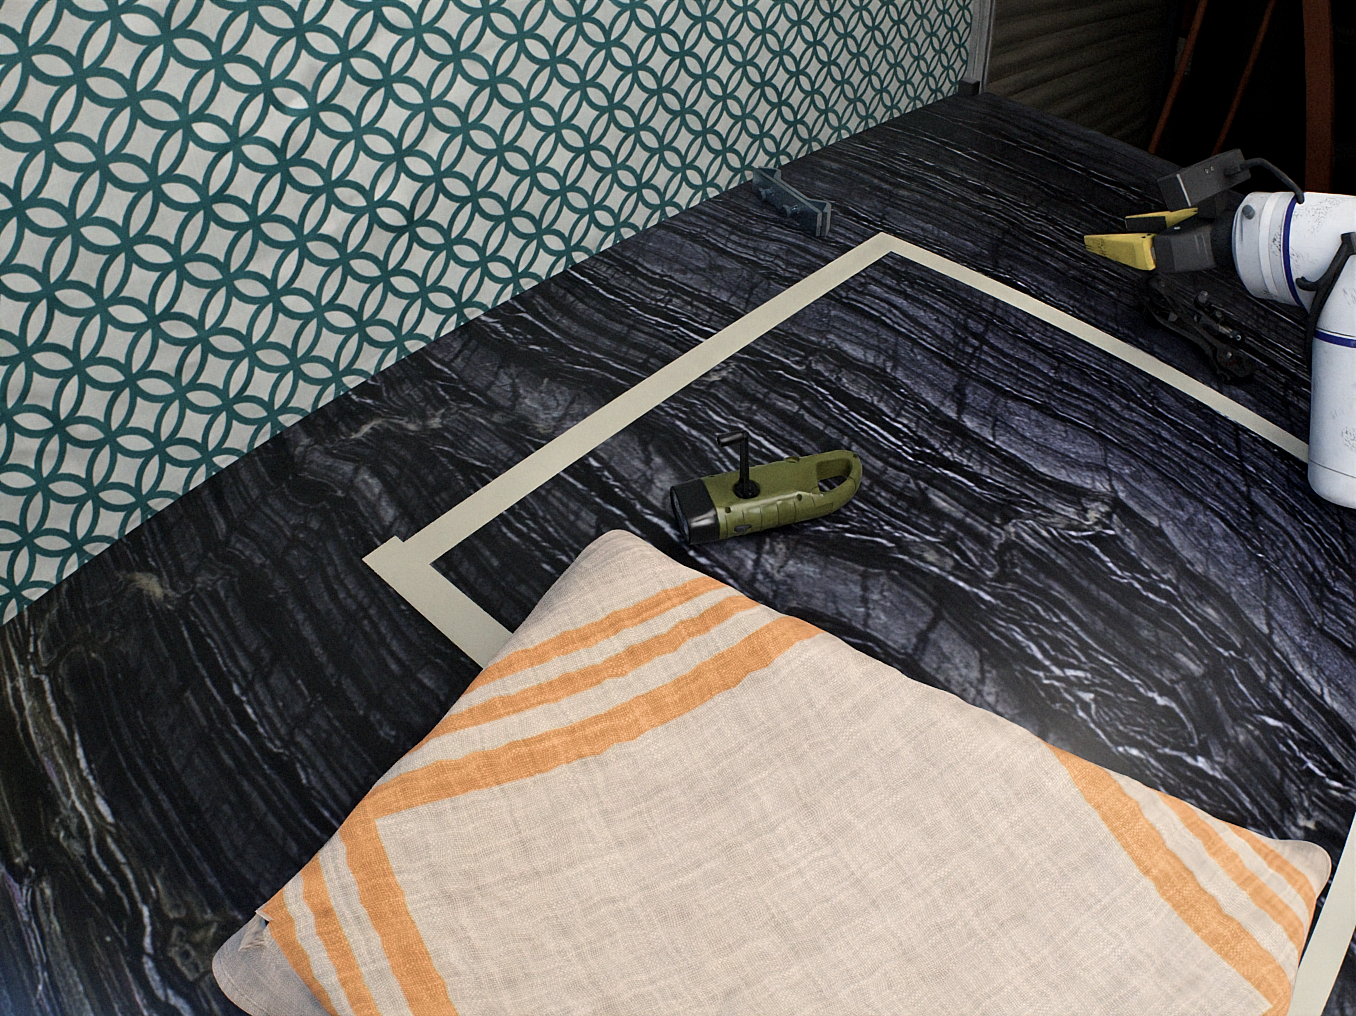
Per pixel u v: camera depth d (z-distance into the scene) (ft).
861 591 2.038
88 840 1.552
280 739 1.765
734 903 0.979
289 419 2.480
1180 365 2.673
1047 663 1.880
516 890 0.952
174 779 1.679
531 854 0.985
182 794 1.655
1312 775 1.612
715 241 3.169
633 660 1.132
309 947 0.832
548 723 1.073
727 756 1.083
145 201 1.802
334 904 0.876
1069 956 0.876
